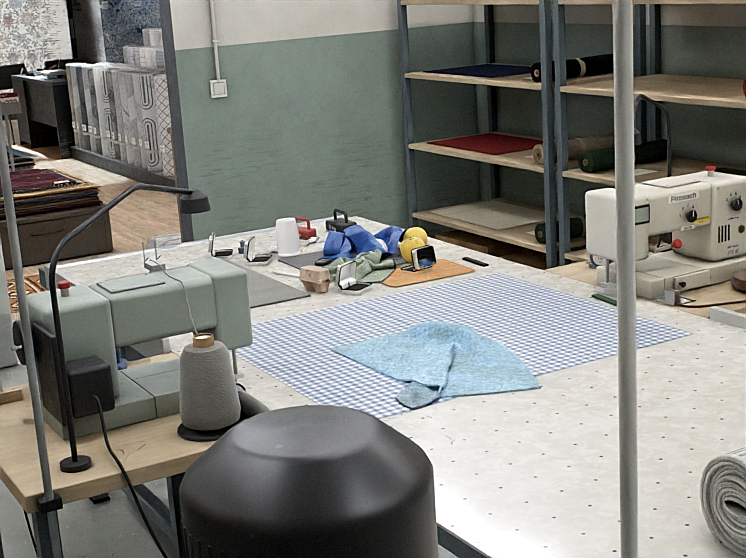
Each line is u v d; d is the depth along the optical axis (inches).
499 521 80.83
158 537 153.99
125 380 107.49
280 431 64.59
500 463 89.98
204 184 239.88
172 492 121.72
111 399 98.60
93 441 99.32
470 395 104.09
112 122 435.91
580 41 234.51
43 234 303.57
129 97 415.40
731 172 198.52
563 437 94.01
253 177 244.75
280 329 126.47
